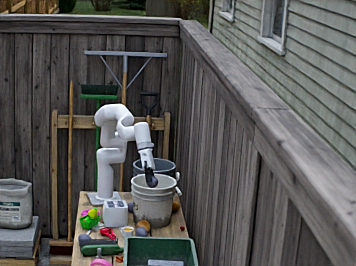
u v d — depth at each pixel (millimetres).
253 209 2276
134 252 3222
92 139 5048
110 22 4752
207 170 3424
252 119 2289
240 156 2568
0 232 4784
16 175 5073
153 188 3601
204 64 3498
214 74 3152
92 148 5071
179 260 3251
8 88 4842
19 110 4906
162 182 3825
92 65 4859
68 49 4798
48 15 4704
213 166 3234
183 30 4447
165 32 4819
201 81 3721
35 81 4847
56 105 4928
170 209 3722
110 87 4782
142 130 3356
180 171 4697
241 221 2432
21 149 5009
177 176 3978
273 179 2045
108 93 4787
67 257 4988
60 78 4863
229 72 2836
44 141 5008
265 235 2129
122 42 4826
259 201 2234
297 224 1768
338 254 1391
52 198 5022
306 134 1948
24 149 5011
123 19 4739
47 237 5409
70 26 4726
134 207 3711
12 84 4835
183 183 4504
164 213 3685
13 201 4766
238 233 2576
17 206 4776
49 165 5076
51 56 4801
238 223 2582
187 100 4387
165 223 3719
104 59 4853
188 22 4662
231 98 2695
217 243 3057
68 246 5000
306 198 1639
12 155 5017
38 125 4962
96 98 4781
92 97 4776
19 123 4939
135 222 3736
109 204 3689
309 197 1614
